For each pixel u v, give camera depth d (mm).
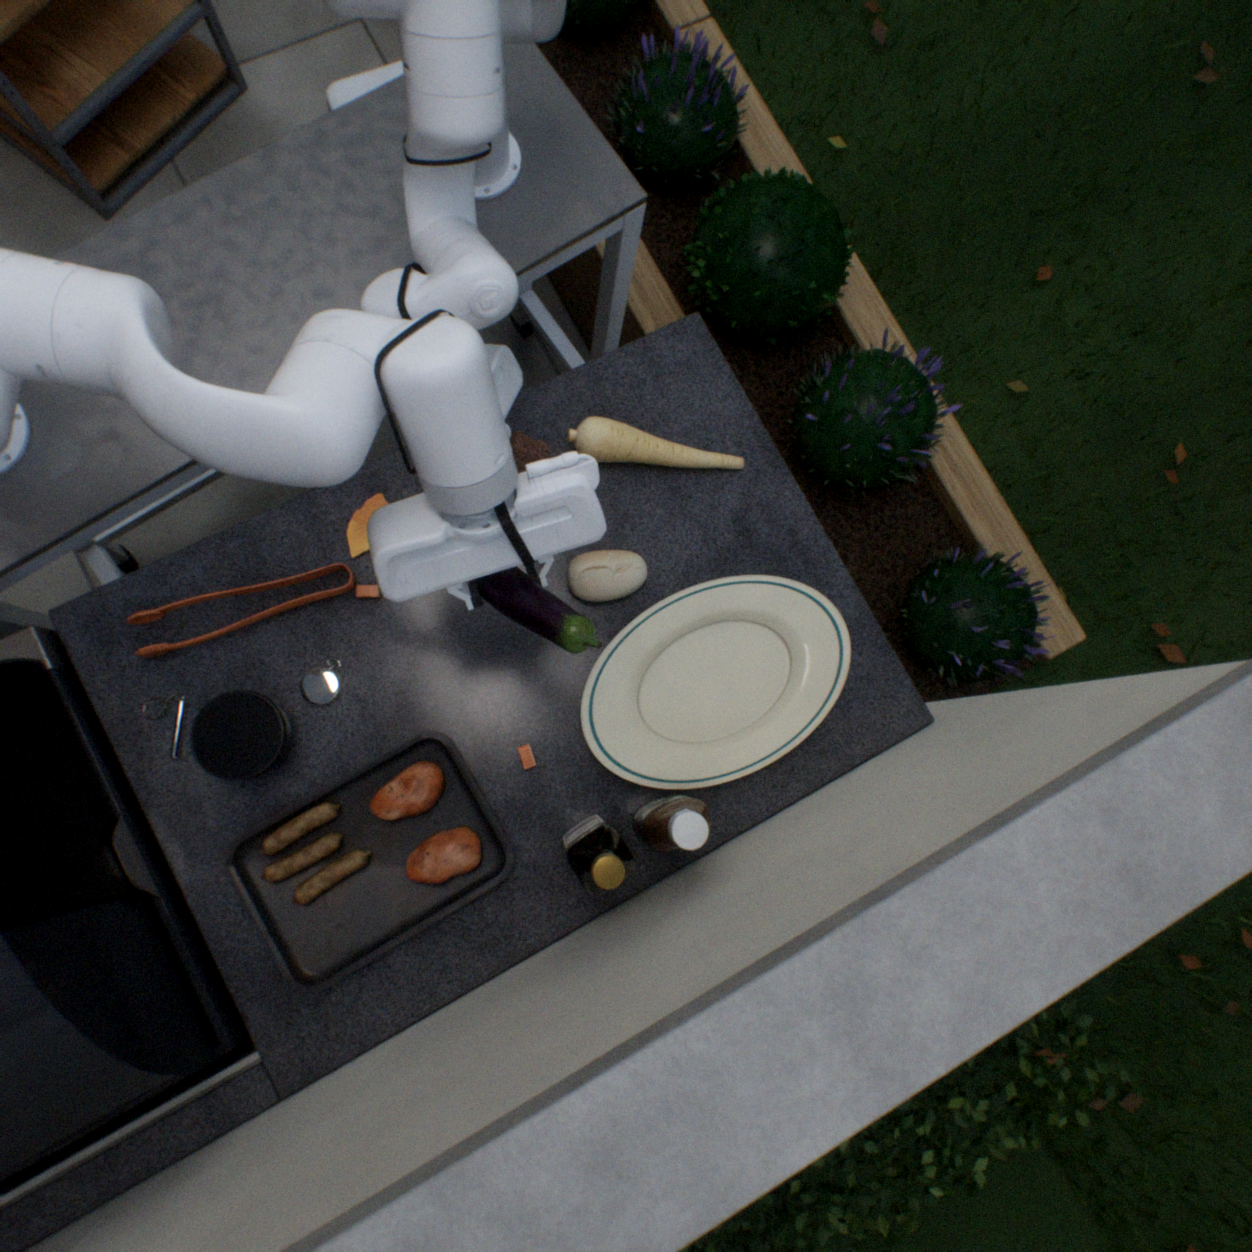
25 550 1050
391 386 561
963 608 1524
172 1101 994
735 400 1158
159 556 1930
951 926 580
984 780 764
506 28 926
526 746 1043
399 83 1198
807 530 1139
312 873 1009
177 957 978
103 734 1023
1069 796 603
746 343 1767
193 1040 906
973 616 1518
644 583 1105
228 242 1137
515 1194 528
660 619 1077
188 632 1040
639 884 1045
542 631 700
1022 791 683
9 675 902
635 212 1229
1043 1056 1118
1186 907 598
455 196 845
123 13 1853
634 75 1663
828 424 1534
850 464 1554
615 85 1705
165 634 1037
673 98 1616
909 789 866
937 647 1560
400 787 1004
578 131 1214
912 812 784
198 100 2059
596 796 1057
